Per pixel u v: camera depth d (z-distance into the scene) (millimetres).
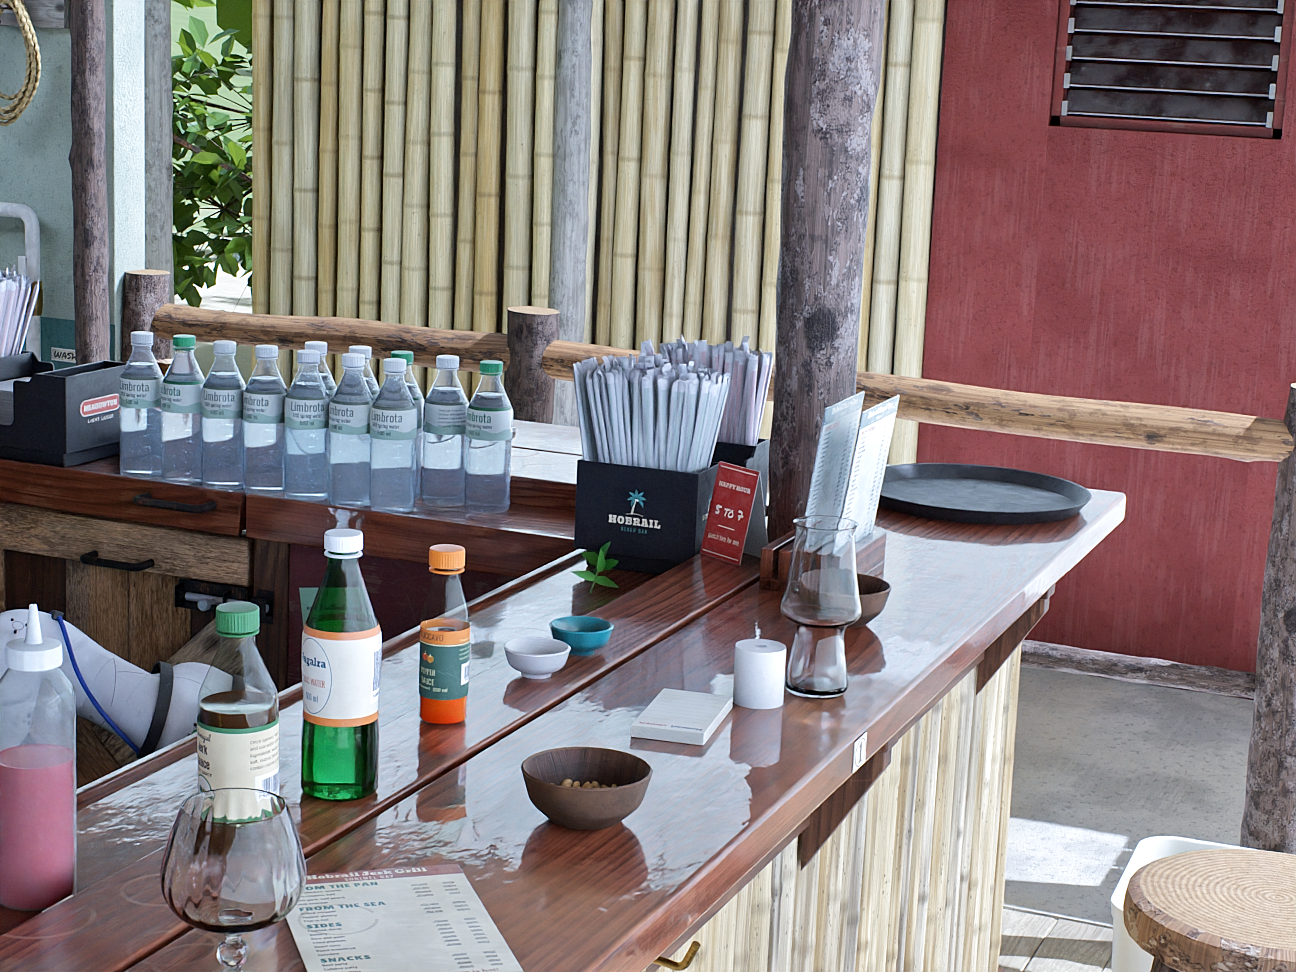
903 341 6594
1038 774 5699
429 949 1635
